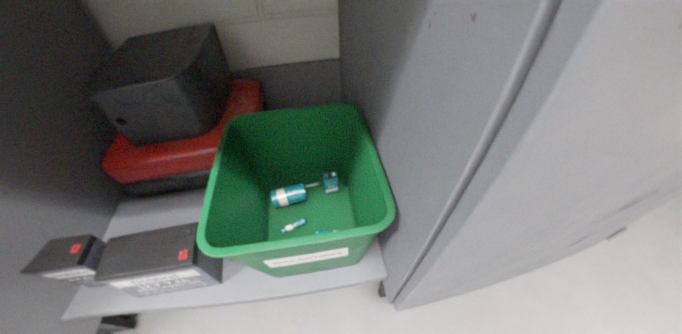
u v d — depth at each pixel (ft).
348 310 1.555
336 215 1.420
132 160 1.230
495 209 0.419
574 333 1.394
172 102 1.120
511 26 0.258
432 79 0.479
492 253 0.673
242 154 1.214
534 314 1.504
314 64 1.900
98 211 1.239
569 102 0.243
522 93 0.275
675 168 0.561
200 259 0.980
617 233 1.229
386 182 0.907
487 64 0.314
